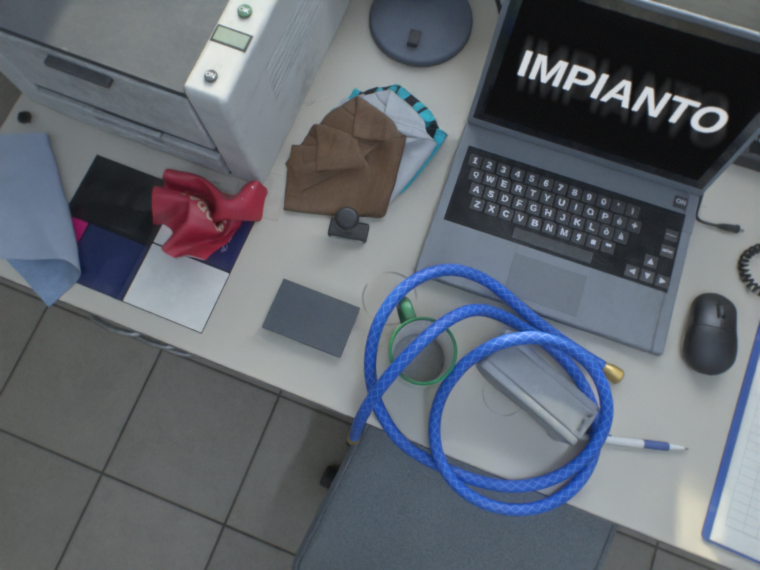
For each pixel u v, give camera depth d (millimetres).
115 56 630
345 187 805
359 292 786
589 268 778
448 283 774
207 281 787
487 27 887
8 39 655
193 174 763
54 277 785
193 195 803
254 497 1420
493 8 895
